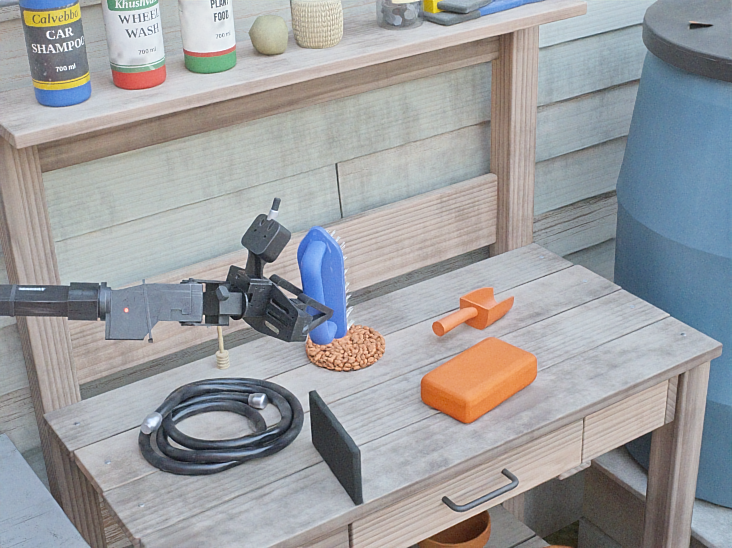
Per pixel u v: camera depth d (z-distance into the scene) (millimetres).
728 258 1947
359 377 1849
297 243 1983
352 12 1955
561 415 1740
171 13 1783
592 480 2466
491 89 2125
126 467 1663
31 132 1495
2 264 1785
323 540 1600
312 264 1515
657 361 1860
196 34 1644
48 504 1660
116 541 2069
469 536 2318
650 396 1895
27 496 1678
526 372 1784
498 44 2064
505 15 1885
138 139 1748
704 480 2185
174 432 1681
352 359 1852
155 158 1860
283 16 1887
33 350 1743
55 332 1752
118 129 1725
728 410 2070
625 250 2168
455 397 1713
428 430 1717
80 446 1713
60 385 1790
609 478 2414
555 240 2437
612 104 2385
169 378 1865
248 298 1449
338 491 1599
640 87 2097
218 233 1973
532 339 1932
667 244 2025
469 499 1736
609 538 2470
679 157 1970
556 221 2423
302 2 1734
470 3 1843
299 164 2008
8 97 1612
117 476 1646
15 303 1350
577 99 2329
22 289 1374
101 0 1582
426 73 2000
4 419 1882
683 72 1943
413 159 2151
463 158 2214
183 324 1407
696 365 1881
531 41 2057
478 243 2218
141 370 1992
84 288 1380
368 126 2063
